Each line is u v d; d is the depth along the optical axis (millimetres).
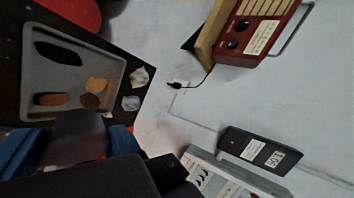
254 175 417
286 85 387
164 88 581
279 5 252
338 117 342
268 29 264
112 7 704
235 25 291
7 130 241
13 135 56
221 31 325
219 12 251
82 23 541
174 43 547
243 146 394
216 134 488
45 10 214
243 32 285
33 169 62
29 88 246
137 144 78
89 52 302
